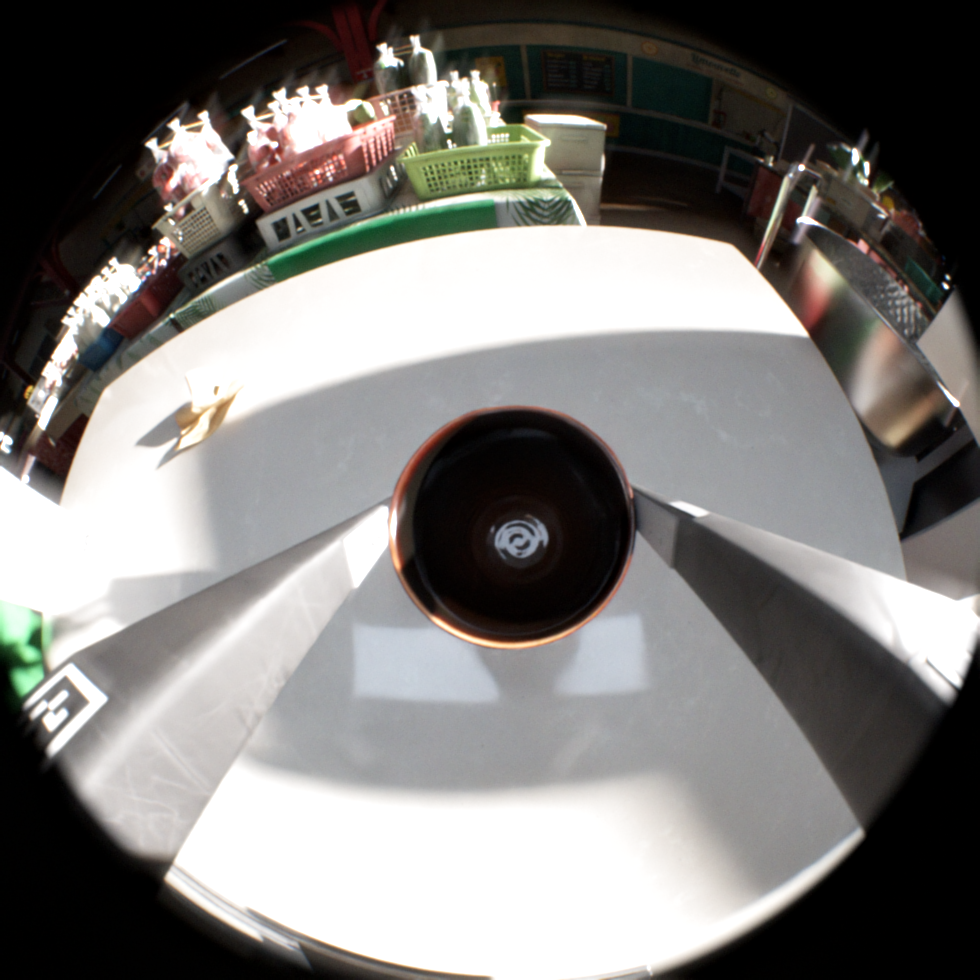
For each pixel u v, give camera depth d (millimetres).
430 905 133
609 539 114
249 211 534
